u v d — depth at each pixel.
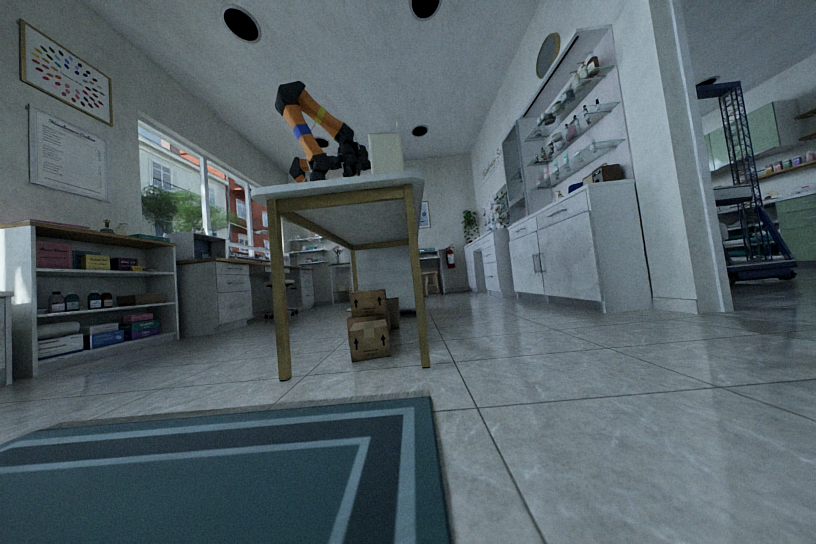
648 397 0.523
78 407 0.787
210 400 0.738
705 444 0.381
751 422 0.418
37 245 1.373
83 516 0.358
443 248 4.641
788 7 2.089
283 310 0.855
